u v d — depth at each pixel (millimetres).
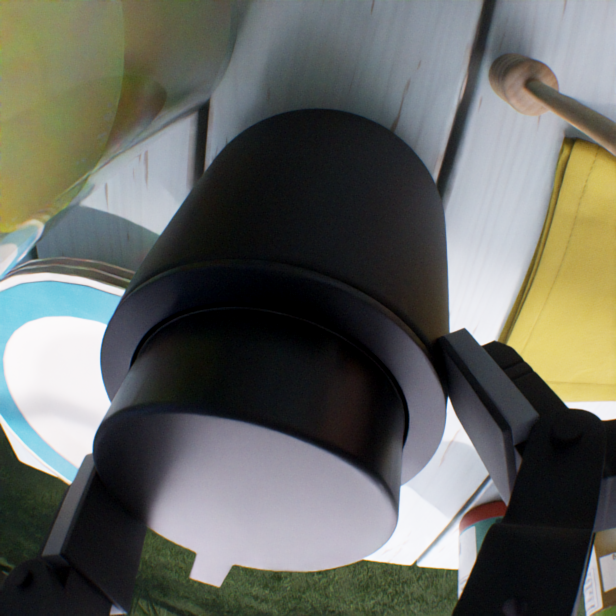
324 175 114
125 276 209
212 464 79
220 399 72
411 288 98
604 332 206
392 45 153
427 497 312
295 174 113
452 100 162
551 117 157
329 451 72
